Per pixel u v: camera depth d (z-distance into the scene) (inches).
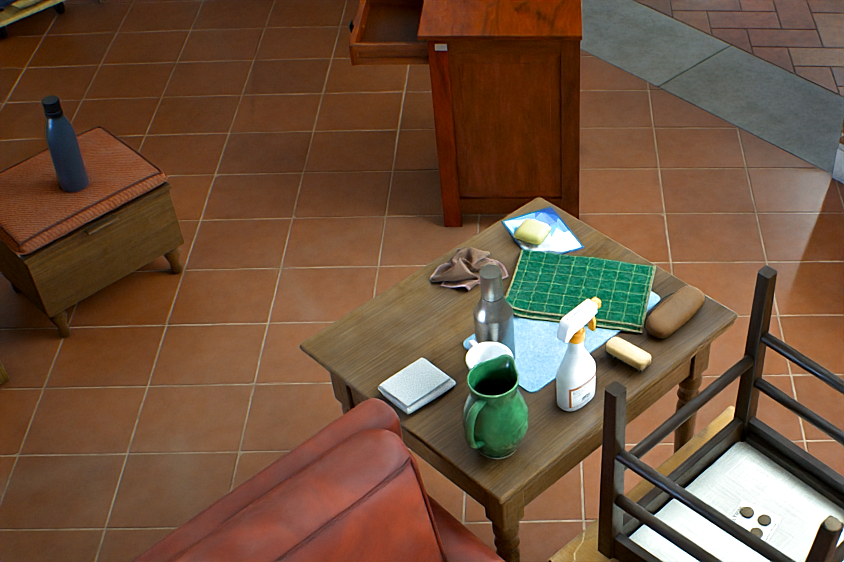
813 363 82.70
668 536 77.95
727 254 144.72
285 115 162.63
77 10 182.59
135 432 121.23
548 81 131.66
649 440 80.32
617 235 146.46
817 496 88.59
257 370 128.19
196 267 139.63
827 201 153.06
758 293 82.01
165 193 130.01
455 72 130.44
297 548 69.92
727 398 127.80
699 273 142.03
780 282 141.52
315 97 166.03
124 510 114.12
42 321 132.28
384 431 76.23
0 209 122.21
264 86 167.72
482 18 128.63
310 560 70.72
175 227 133.64
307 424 122.95
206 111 162.88
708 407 126.78
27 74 169.05
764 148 160.83
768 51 179.13
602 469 78.18
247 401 124.89
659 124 163.89
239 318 133.72
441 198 150.46
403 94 167.22
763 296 81.83
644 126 163.49
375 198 150.00
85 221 123.29
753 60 177.03
